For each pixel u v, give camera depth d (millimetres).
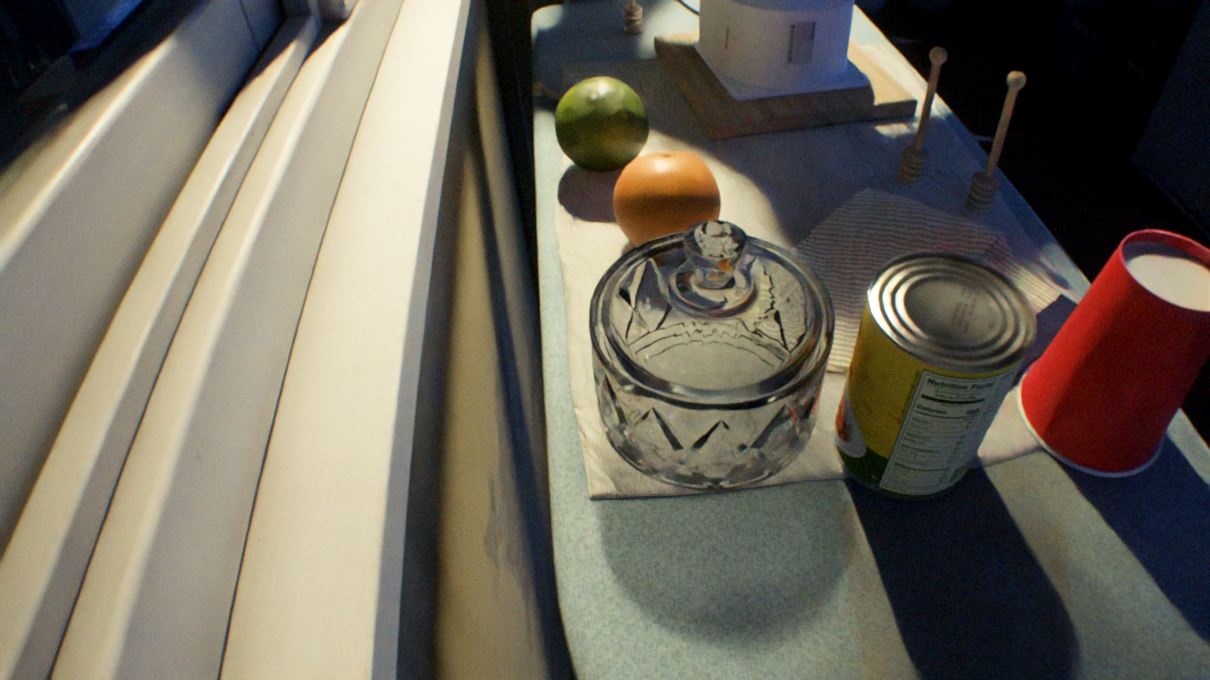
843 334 441
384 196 348
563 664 1047
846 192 546
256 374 243
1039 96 2426
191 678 175
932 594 330
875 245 490
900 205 504
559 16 802
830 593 334
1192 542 336
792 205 537
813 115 602
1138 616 313
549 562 1042
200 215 238
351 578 213
